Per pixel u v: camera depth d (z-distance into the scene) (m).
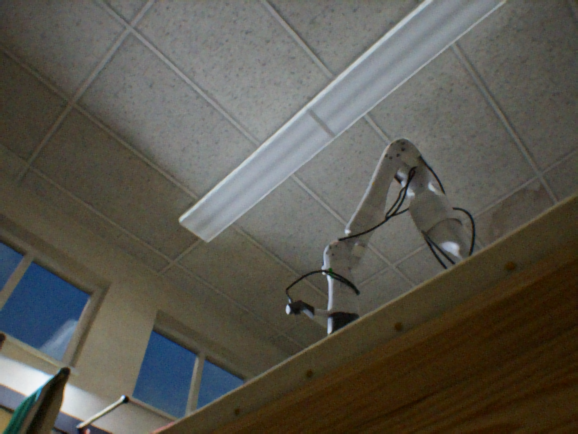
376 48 2.221
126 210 2.957
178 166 2.741
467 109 2.507
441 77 2.390
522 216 2.999
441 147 2.663
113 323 2.785
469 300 0.350
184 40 2.264
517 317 0.342
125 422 2.446
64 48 2.275
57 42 2.253
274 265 3.289
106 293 2.896
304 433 0.460
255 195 2.786
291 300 1.010
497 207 2.950
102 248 3.077
